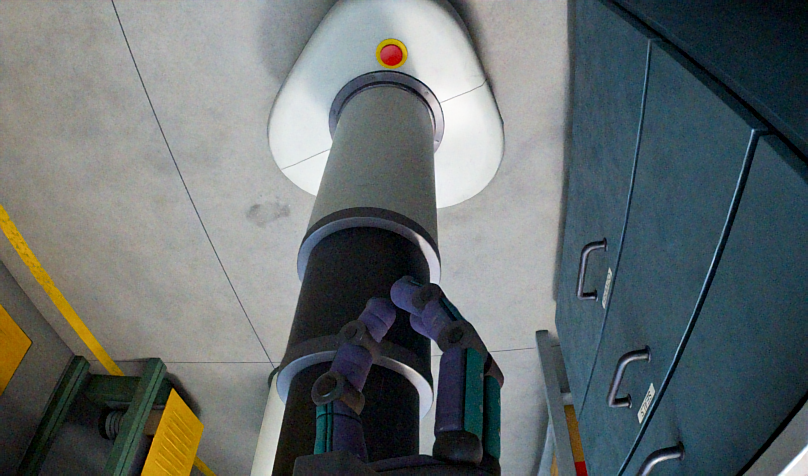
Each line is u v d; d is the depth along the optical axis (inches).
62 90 40.12
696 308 18.78
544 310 56.15
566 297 45.28
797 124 12.25
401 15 26.30
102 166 45.63
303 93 29.58
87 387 69.41
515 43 36.83
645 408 24.82
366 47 27.59
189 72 39.24
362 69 28.48
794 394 11.65
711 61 16.51
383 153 22.21
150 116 41.98
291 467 11.98
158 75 39.38
